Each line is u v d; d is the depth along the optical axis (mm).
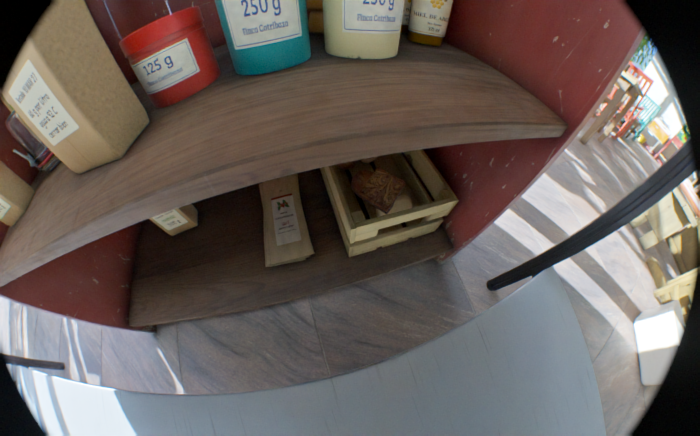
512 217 657
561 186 751
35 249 73
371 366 265
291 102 136
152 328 452
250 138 114
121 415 173
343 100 135
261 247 489
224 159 106
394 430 210
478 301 512
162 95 148
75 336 389
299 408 232
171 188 100
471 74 186
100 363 366
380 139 119
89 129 84
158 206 106
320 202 554
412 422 215
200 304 412
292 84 154
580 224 628
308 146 110
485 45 215
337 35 172
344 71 168
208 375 418
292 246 470
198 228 520
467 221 410
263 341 478
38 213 98
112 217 95
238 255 478
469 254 590
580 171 831
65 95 54
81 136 85
